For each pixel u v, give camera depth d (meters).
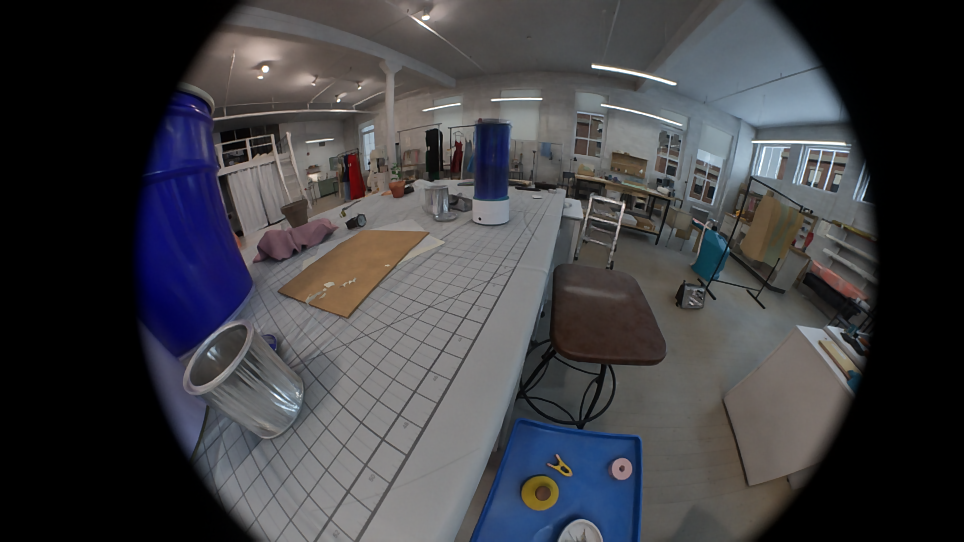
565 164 5.787
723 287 1.834
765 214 1.086
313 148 6.249
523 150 5.971
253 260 0.277
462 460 0.095
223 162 1.853
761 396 0.401
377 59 2.553
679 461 0.478
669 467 0.472
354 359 0.153
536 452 0.256
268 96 2.113
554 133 5.395
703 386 0.808
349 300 0.222
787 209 0.844
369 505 0.053
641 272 2.130
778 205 0.922
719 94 2.282
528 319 0.227
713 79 1.918
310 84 2.724
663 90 3.479
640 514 0.119
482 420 0.125
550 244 0.409
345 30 1.476
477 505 0.446
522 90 4.965
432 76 4.196
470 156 3.642
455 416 0.126
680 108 3.535
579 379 1.029
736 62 1.084
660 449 0.569
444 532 0.050
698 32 0.918
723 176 3.913
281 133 4.381
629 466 0.199
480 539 0.121
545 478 0.204
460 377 0.158
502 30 2.457
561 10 1.686
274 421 0.063
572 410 0.860
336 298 0.221
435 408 0.129
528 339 0.207
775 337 0.925
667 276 2.064
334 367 0.139
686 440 0.559
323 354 0.148
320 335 0.167
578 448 0.256
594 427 0.759
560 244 1.285
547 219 0.557
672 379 0.921
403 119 6.451
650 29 1.505
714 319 1.342
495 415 0.130
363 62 2.793
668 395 0.831
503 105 5.392
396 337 0.188
